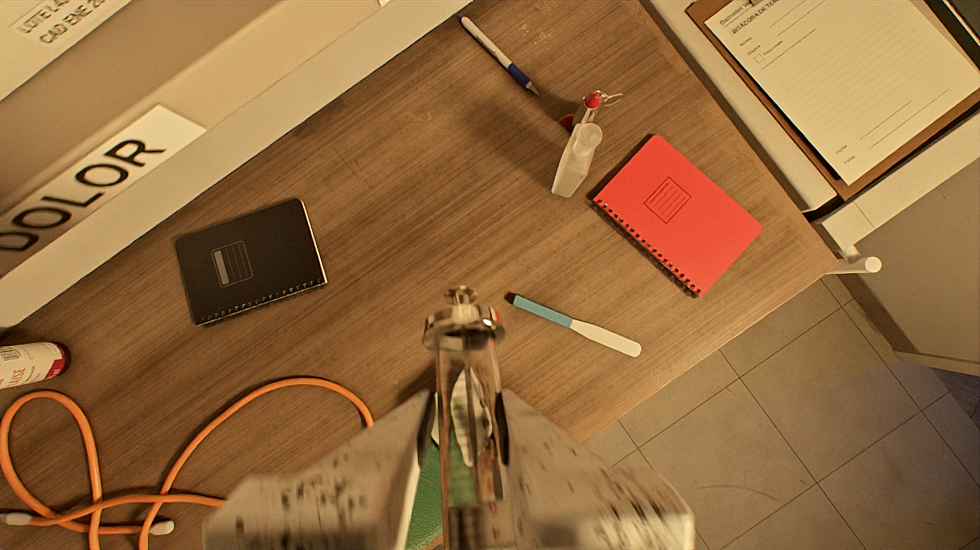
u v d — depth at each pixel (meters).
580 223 0.457
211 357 0.469
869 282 1.218
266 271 0.465
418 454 0.102
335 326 0.464
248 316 0.469
